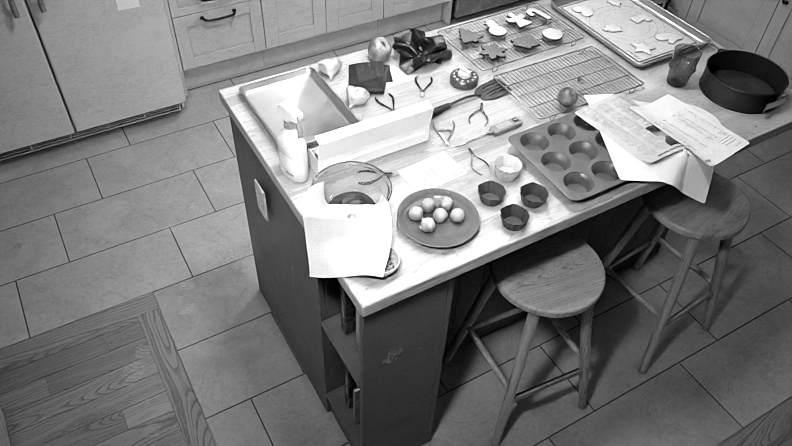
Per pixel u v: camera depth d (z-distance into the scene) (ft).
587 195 5.548
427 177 5.799
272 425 7.409
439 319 5.670
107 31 9.401
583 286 6.227
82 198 9.710
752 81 6.945
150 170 10.160
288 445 7.257
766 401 7.805
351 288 4.953
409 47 6.977
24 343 8.024
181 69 11.046
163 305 8.466
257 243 7.725
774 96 6.475
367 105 6.476
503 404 6.933
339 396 7.208
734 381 7.974
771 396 7.852
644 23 7.663
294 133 5.432
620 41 7.382
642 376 7.981
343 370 7.105
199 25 10.737
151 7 9.493
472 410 7.609
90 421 7.374
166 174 10.111
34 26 9.089
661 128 6.208
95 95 9.919
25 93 9.386
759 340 8.387
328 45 12.467
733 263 9.248
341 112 6.375
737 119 6.509
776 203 10.096
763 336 8.430
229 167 10.262
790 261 9.307
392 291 4.944
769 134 6.444
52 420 7.368
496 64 7.029
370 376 5.709
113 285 8.656
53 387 7.641
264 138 6.091
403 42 7.153
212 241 9.224
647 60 7.139
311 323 6.675
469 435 7.402
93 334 8.141
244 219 9.527
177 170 10.179
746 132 6.374
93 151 10.415
